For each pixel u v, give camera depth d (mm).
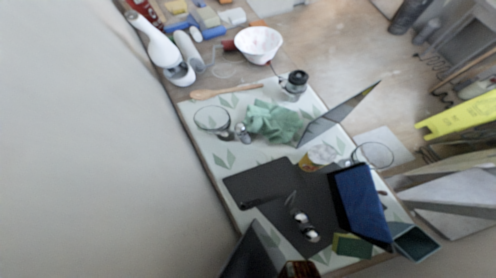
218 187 386
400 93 1371
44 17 177
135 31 520
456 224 370
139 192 168
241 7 535
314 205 369
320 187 380
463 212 283
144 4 428
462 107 998
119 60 294
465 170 450
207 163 401
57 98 139
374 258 344
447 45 1399
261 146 411
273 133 393
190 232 213
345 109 311
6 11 139
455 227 366
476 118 964
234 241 340
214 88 457
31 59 136
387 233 205
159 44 342
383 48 1494
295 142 412
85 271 96
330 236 353
